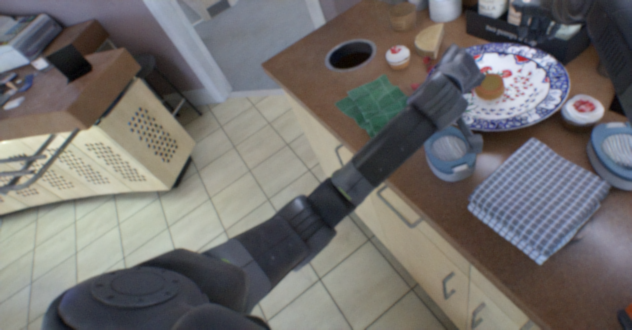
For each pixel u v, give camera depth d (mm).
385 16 1171
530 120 668
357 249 1611
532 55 784
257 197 2009
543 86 734
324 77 1044
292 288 1581
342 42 1144
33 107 1644
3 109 1743
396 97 880
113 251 2069
